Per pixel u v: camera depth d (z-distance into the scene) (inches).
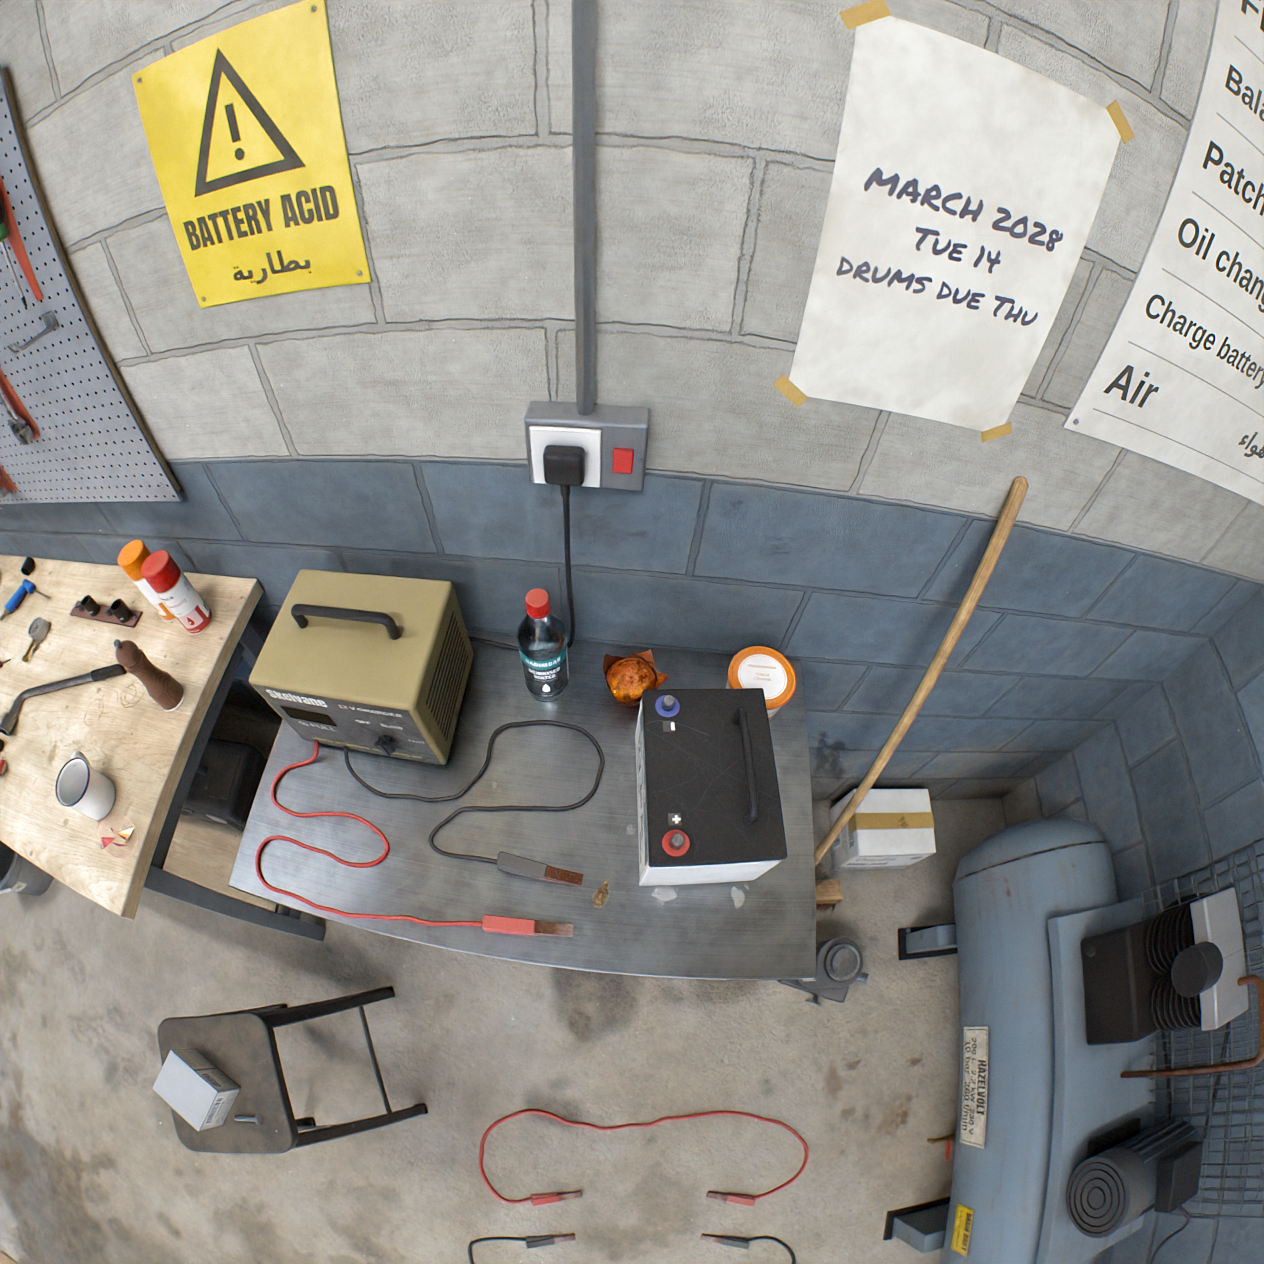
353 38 12.39
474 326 22.53
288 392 25.78
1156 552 25.73
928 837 53.07
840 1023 47.81
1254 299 11.55
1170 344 15.60
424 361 24.11
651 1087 44.94
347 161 16.34
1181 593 27.95
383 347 23.57
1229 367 14.79
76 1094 34.02
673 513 30.26
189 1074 22.77
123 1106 35.31
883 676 40.79
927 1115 39.33
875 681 41.48
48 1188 22.78
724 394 24.01
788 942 28.16
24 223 14.92
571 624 35.23
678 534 31.49
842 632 36.91
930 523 28.04
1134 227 12.64
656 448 26.95
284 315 22.14
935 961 50.74
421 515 32.45
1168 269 13.08
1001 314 17.96
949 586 31.79
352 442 28.33
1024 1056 28.01
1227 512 21.42
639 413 24.73
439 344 23.35
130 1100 36.14
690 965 27.65
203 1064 24.62
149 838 27.19
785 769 34.85
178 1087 21.98
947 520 27.64
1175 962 18.93
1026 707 42.79
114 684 33.22
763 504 28.91
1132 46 6.93
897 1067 43.66
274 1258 27.64
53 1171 25.01
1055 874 35.15
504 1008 50.19
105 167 14.60
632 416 24.58
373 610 31.74
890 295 18.74
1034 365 19.31
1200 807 29.07
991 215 14.86
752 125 14.62
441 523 32.84
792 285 19.38
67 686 32.49
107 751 29.95
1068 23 7.63
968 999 36.81
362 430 27.63
